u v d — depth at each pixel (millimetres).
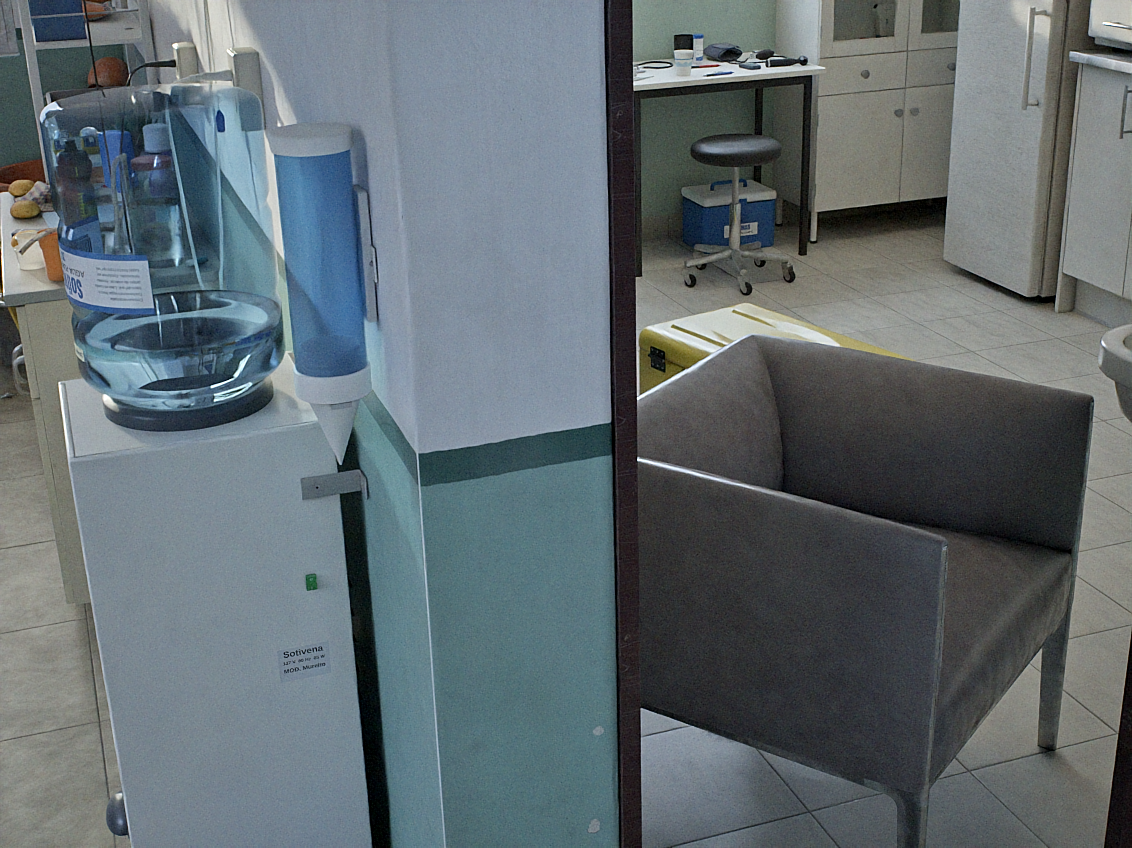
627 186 1609
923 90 6176
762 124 6408
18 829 2745
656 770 2860
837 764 2339
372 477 1921
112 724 1996
